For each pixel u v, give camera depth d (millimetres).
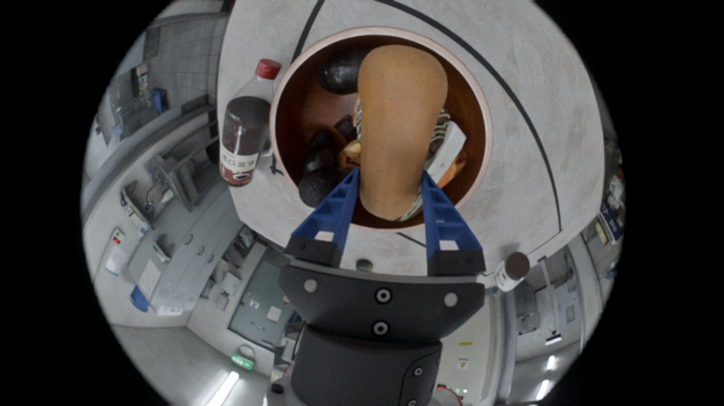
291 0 83
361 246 538
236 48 149
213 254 1326
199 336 1085
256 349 1544
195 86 747
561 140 93
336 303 52
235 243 2566
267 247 2862
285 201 468
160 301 401
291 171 228
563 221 185
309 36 146
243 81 212
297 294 57
